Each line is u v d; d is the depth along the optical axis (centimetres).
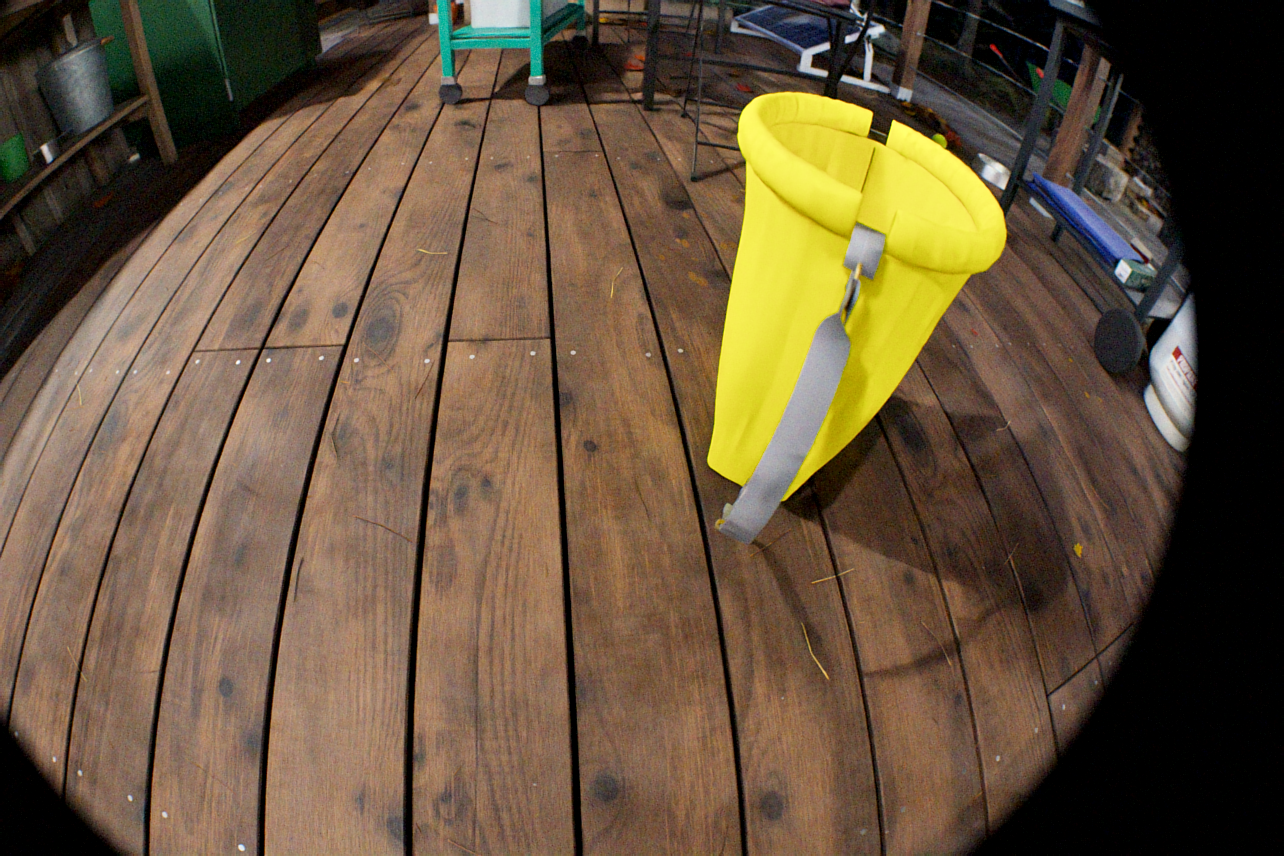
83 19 95.0
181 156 133.6
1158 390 48.5
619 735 34.8
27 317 76.7
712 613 42.3
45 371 64.1
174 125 132.9
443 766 32.6
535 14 113.3
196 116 132.5
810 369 26.1
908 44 172.3
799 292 33.0
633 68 169.1
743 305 39.0
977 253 23.2
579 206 91.8
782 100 38.3
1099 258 63.5
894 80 193.0
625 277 76.9
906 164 39.4
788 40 208.8
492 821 29.1
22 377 62.9
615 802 30.3
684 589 44.3
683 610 42.8
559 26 138.8
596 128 123.5
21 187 68.4
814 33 201.3
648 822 28.7
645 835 27.8
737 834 26.7
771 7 249.6
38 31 75.5
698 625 41.6
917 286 26.9
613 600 43.9
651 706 36.5
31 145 89.8
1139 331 50.8
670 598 43.7
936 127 161.8
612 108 132.8
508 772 32.5
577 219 88.5
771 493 28.0
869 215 45.5
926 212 38.8
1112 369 59.1
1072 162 97.5
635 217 89.3
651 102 130.0
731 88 157.9
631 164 105.4
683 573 45.4
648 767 32.4
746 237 38.1
